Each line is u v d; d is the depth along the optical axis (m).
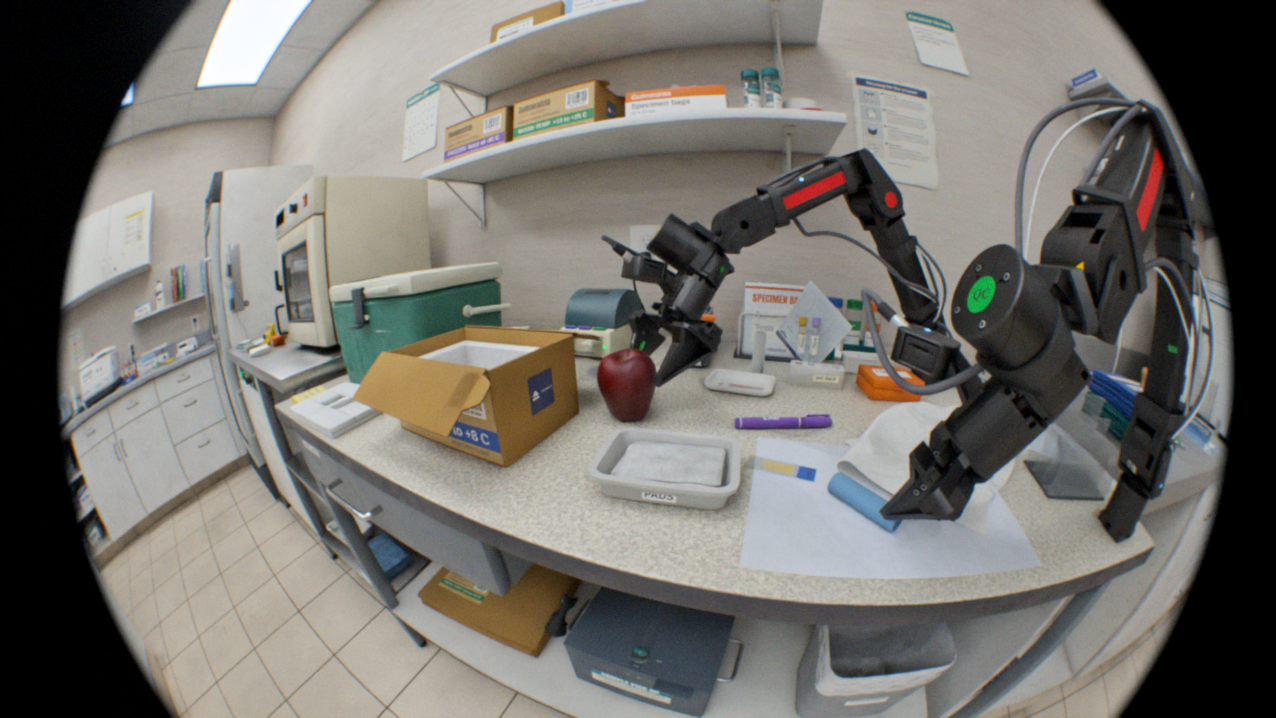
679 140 0.677
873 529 0.257
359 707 0.484
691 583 0.229
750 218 0.445
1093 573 0.102
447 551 0.357
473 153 0.697
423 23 0.824
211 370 1.139
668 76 0.717
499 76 0.752
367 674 0.609
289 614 0.674
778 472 0.355
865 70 0.557
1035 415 0.137
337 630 0.717
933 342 0.194
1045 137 0.391
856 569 0.219
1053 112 0.099
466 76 0.706
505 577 0.356
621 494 0.317
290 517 1.161
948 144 0.547
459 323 0.578
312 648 0.598
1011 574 0.159
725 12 0.500
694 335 0.423
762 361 0.624
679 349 0.433
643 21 0.553
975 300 0.143
